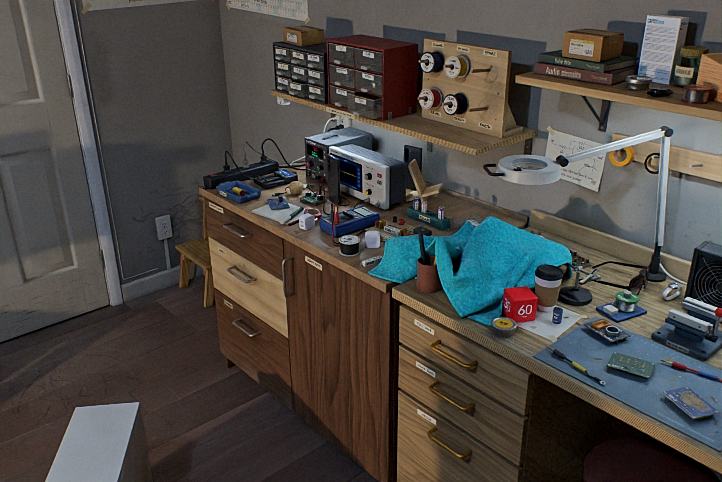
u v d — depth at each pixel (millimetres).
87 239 3169
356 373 2109
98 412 2068
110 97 3036
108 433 1984
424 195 2350
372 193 2317
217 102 3387
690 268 1673
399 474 2086
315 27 2751
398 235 2096
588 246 2040
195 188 3454
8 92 2772
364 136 2562
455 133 2068
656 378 1463
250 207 2348
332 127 2849
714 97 1525
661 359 1510
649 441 1746
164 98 3201
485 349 1663
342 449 2304
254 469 2350
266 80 3116
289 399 2493
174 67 3187
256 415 2602
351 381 2144
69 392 2743
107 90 3018
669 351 1552
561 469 1847
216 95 3372
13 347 3034
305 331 2271
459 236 2102
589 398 1436
